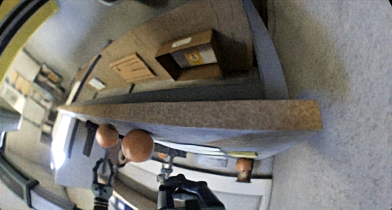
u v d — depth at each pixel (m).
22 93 0.896
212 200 0.118
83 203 1.006
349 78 0.089
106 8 0.660
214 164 0.531
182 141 0.293
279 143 0.166
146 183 0.876
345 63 0.092
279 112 0.120
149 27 0.674
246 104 0.140
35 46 0.805
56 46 0.982
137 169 0.969
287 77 0.437
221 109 0.150
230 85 0.199
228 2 0.466
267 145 0.190
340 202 0.059
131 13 0.746
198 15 0.570
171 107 0.181
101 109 0.277
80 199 1.064
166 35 0.730
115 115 0.233
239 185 0.614
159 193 0.143
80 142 0.868
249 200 0.581
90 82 1.470
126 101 0.294
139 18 0.798
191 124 0.156
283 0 0.266
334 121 0.138
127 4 0.661
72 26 0.745
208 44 0.718
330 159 0.132
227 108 0.148
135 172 0.962
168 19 0.613
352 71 0.078
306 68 0.254
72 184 0.663
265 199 0.513
